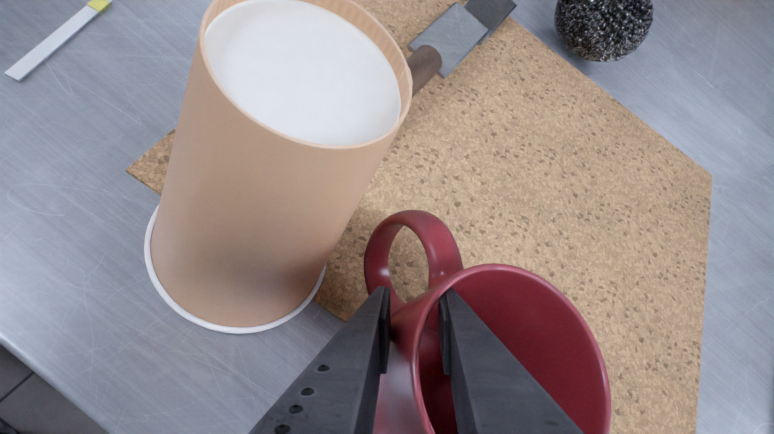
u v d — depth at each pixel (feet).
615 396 0.980
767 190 1.642
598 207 1.223
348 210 0.533
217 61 0.421
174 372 0.690
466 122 1.162
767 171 1.703
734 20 1.651
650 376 1.042
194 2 1.000
